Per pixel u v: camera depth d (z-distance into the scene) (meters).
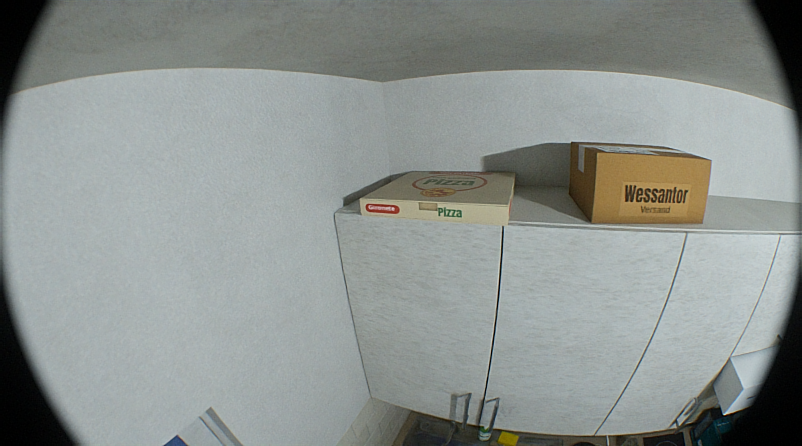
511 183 0.670
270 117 0.507
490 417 0.705
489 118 0.799
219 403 0.376
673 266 0.400
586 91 0.658
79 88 0.181
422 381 0.763
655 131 0.593
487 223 0.542
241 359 0.441
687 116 0.528
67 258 0.182
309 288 0.631
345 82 0.720
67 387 0.132
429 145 0.899
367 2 0.252
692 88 0.495
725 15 0.115
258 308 0.492
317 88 0.623
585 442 0.875
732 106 0.429
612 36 0.314
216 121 0.399
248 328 0.465
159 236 0.318
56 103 0.154
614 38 0.321
